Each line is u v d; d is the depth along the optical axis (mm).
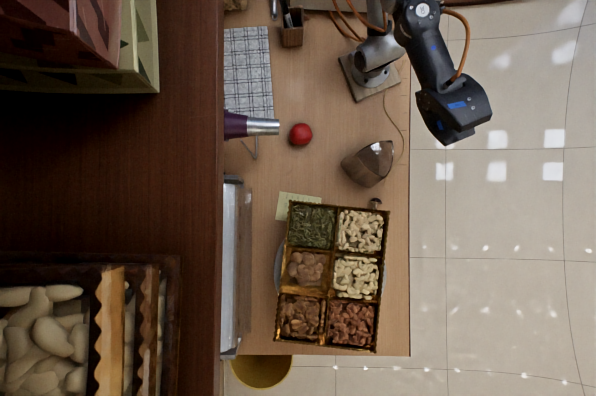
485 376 1848
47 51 227
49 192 304
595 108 1873
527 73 1877
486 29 1882
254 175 965
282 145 967
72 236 303
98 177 304
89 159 304
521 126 1872
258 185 965
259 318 958
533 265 1858
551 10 1883
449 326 1852
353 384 1846
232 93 966
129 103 305
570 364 1850
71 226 303
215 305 303
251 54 967
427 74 644
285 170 966
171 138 305
